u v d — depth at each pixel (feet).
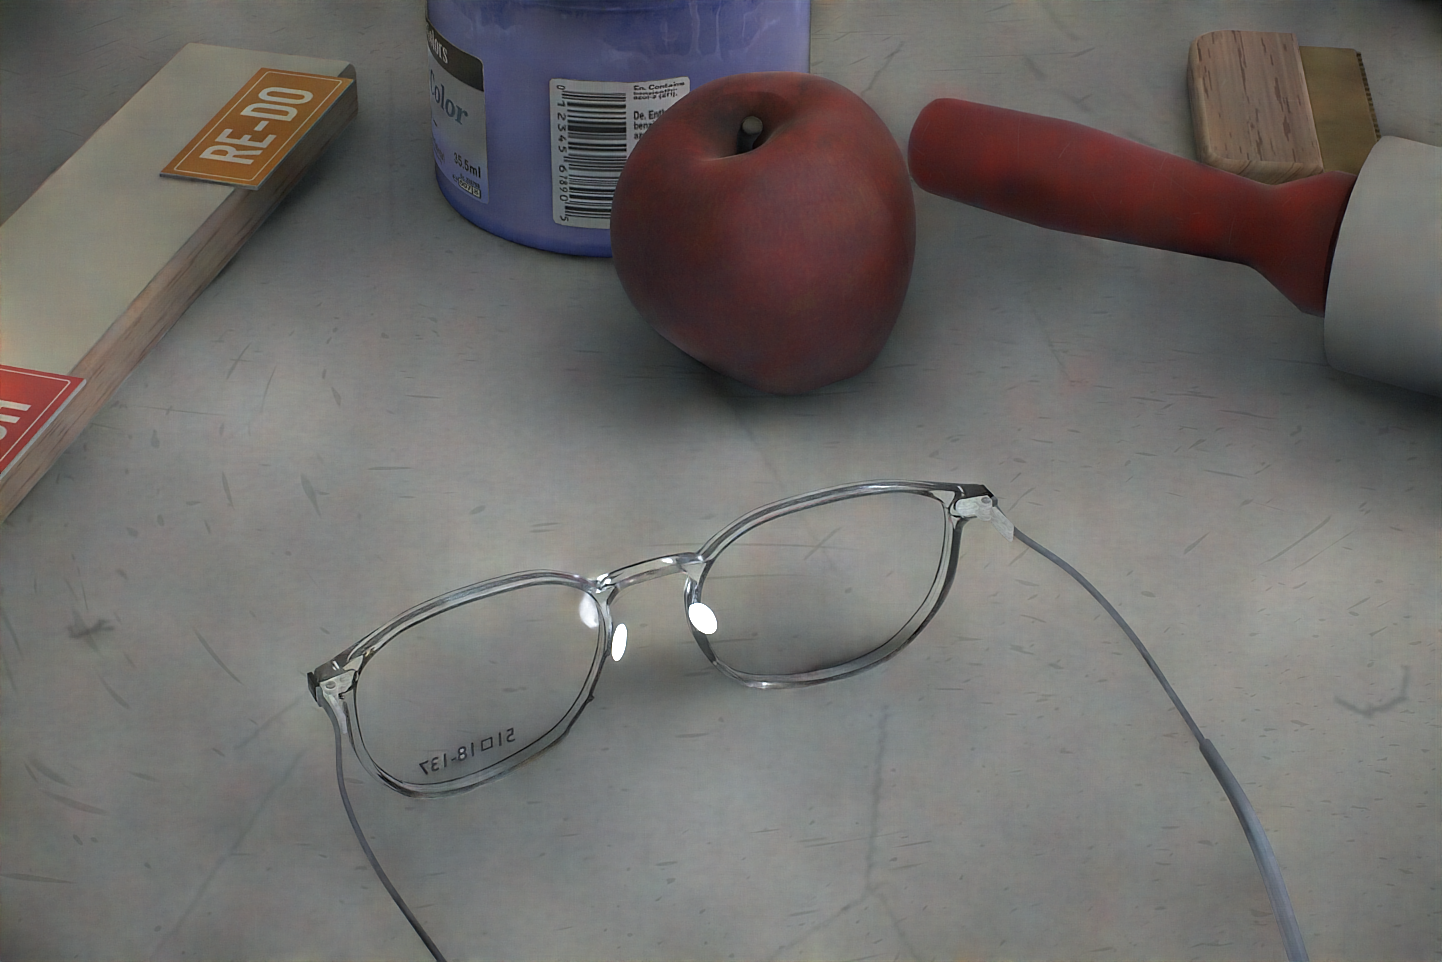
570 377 2.198
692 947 1.684
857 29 2.704
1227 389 2.186
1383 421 2.150
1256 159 2.413
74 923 1.696
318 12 2.737
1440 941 1.684
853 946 1.684
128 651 1.915
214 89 2.476
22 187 2.451
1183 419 2.151
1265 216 2.181
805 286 2.051
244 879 1.730
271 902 1.713
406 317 2.271
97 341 2.135
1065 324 2.263
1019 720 1.858
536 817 1.779
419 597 1.966
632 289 2.118
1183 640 1.927
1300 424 2.146
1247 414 2.157
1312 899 1.716
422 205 2.421
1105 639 1.928
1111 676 1.895
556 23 2.242
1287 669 1.901
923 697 1.878
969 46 2.675
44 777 1.807
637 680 1.892
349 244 2.367
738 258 2.036
